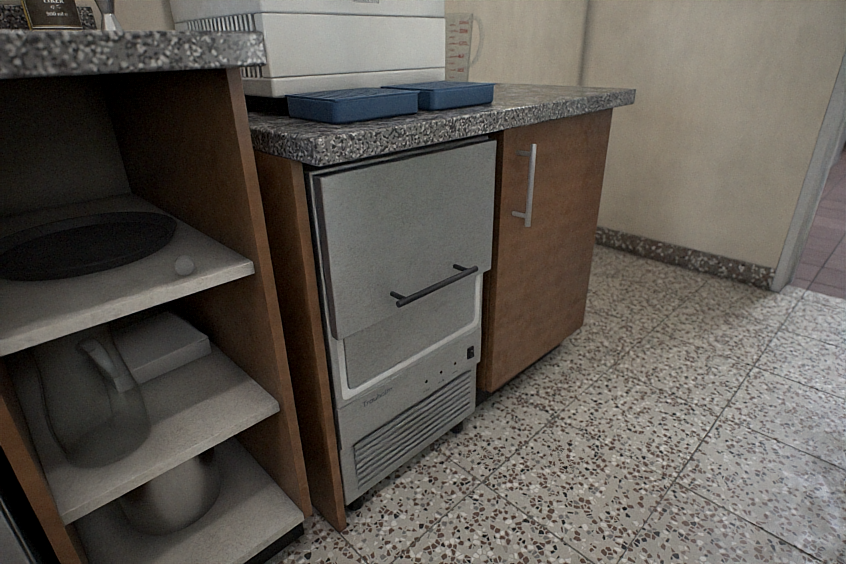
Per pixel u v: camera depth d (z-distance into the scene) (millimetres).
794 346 1556
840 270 2055
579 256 1335
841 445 1175
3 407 521
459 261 956
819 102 1628
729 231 1942
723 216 1941
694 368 1462
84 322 570
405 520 1013
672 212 2075
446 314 1014
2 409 521
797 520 995
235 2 777
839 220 2615
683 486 1078
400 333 930
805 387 1372
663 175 2055
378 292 826
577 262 1337
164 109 762
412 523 1006
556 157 1105
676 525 990
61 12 767
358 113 731
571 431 1235
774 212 1815
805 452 1158
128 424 764
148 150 883
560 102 963
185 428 753
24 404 812
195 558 819
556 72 2037
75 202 994
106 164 1012
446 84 925
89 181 1000
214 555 824
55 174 957
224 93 600
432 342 1009
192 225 838
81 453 710
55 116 931
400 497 1065
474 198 932
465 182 900
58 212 933
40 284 643
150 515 833
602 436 1217
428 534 983
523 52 1851
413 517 1019
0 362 775
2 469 658
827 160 1759
